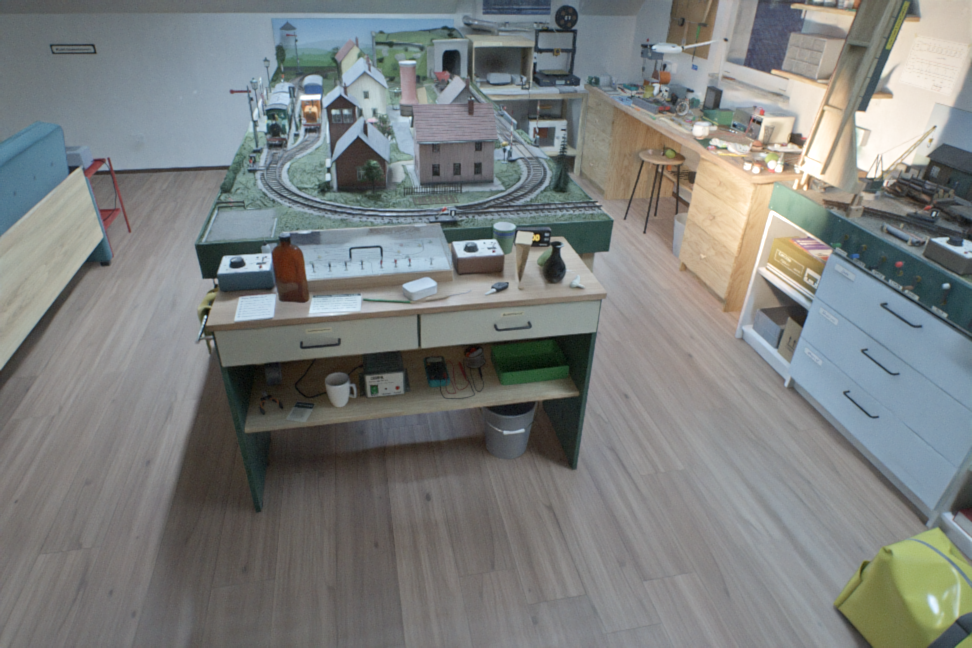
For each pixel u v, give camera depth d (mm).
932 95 2734
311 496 2221
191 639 1750
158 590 1880
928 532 1753
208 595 1871
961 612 1540
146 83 4911
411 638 1772
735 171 3119
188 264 3786
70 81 4793
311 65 5075
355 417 2060
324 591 1895
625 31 5465
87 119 4957
